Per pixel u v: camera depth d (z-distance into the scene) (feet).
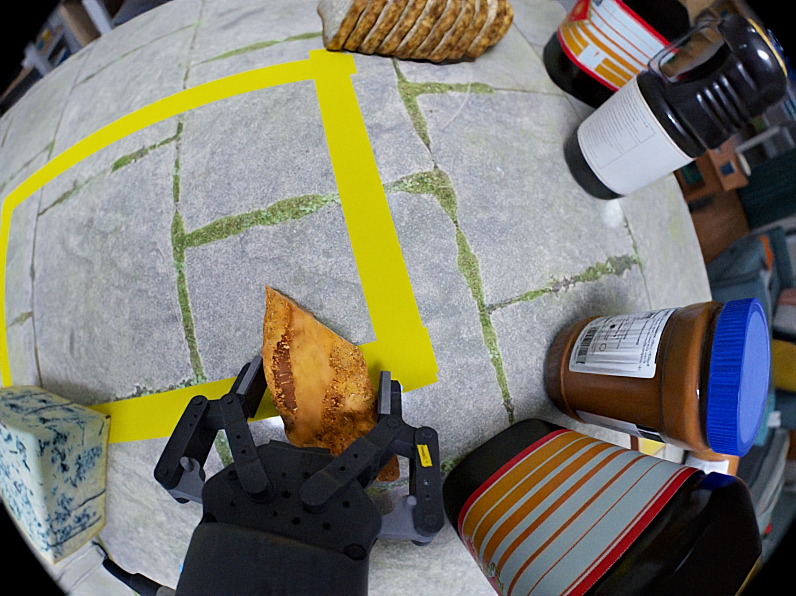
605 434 0.818
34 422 0.285
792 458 3.162
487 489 0.533
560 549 0.292
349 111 0.801
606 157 0.749
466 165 0.846
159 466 0.313
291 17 0.829
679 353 0.376
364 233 0.756
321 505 0.325
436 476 0.405
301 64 0.800
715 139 0.426
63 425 0.349
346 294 0.728
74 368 0.527
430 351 0.746
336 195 0.758
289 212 0.728
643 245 0.971
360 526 0.323
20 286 0.479
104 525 0.436
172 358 0.617
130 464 0.532
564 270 0.861
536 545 0.328
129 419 0.557
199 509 0.561
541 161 0.911
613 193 0.851
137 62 0.677
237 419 0.437
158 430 0.575
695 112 0.411
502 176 0.866
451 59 0.918
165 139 0.679
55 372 0.499
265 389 0.599
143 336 0.604
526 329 0.806
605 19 0.605
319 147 0.768
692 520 0.179
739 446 0.236
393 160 0.803
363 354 0.714
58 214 0.558
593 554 0.246
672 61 6.101
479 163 0.856
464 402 0.744
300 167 0.750
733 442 0.240
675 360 0.379
